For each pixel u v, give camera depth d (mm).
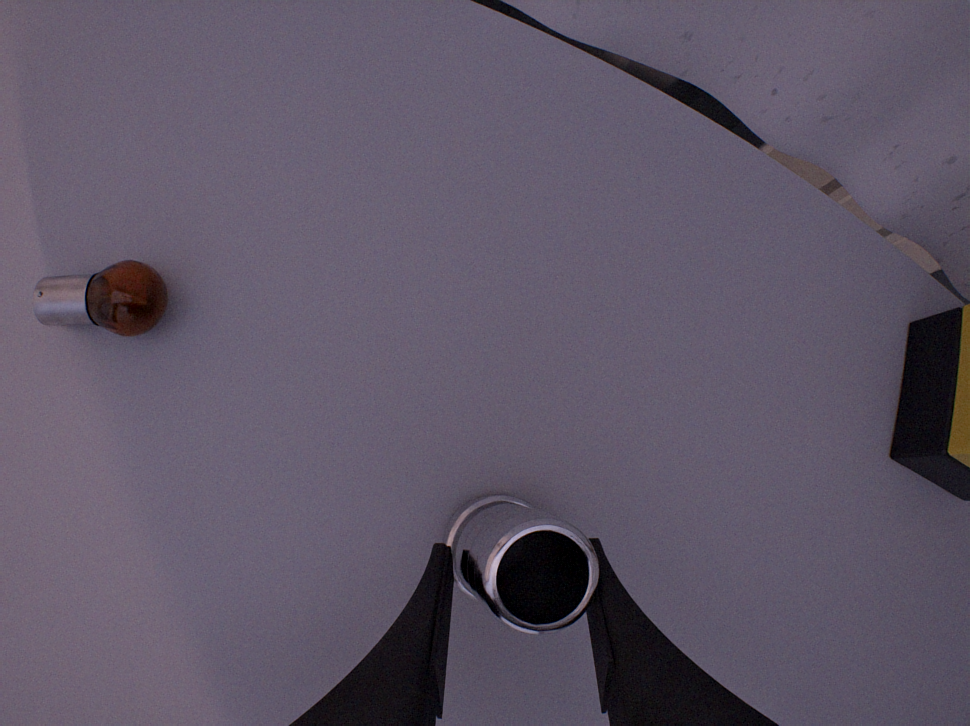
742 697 181
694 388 196
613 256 198
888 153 198
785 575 192
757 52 188
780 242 215
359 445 171
